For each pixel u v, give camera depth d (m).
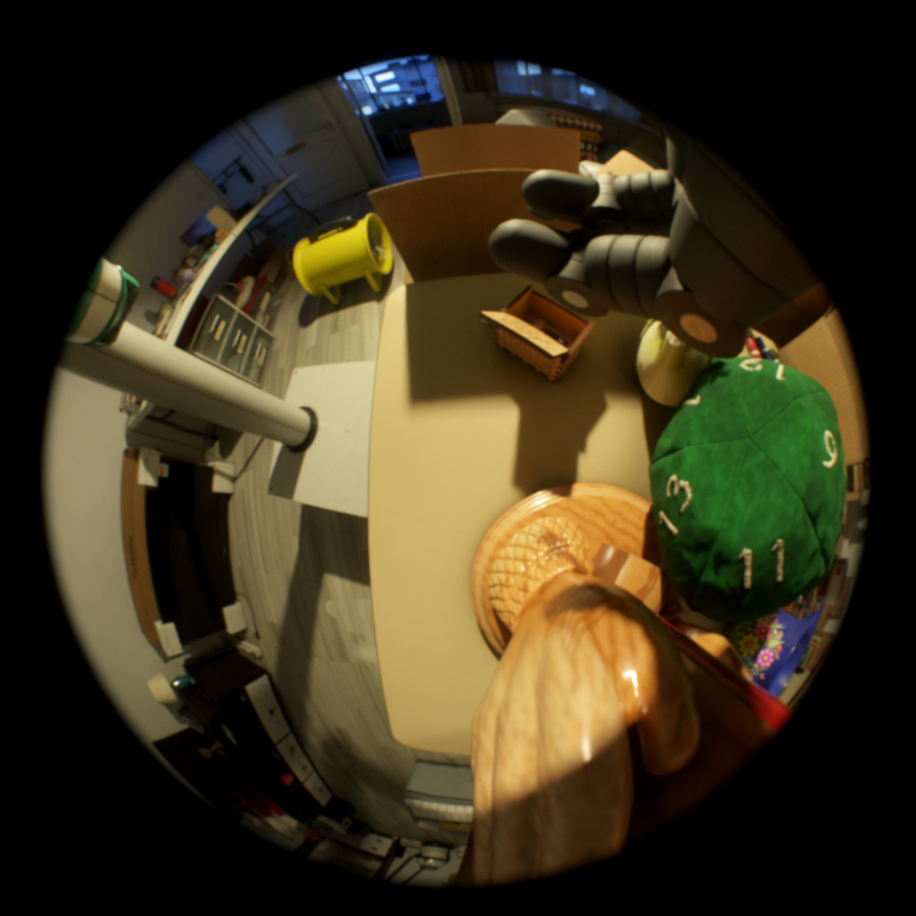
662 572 0.116
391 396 0.222
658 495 0.121
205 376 0.326
